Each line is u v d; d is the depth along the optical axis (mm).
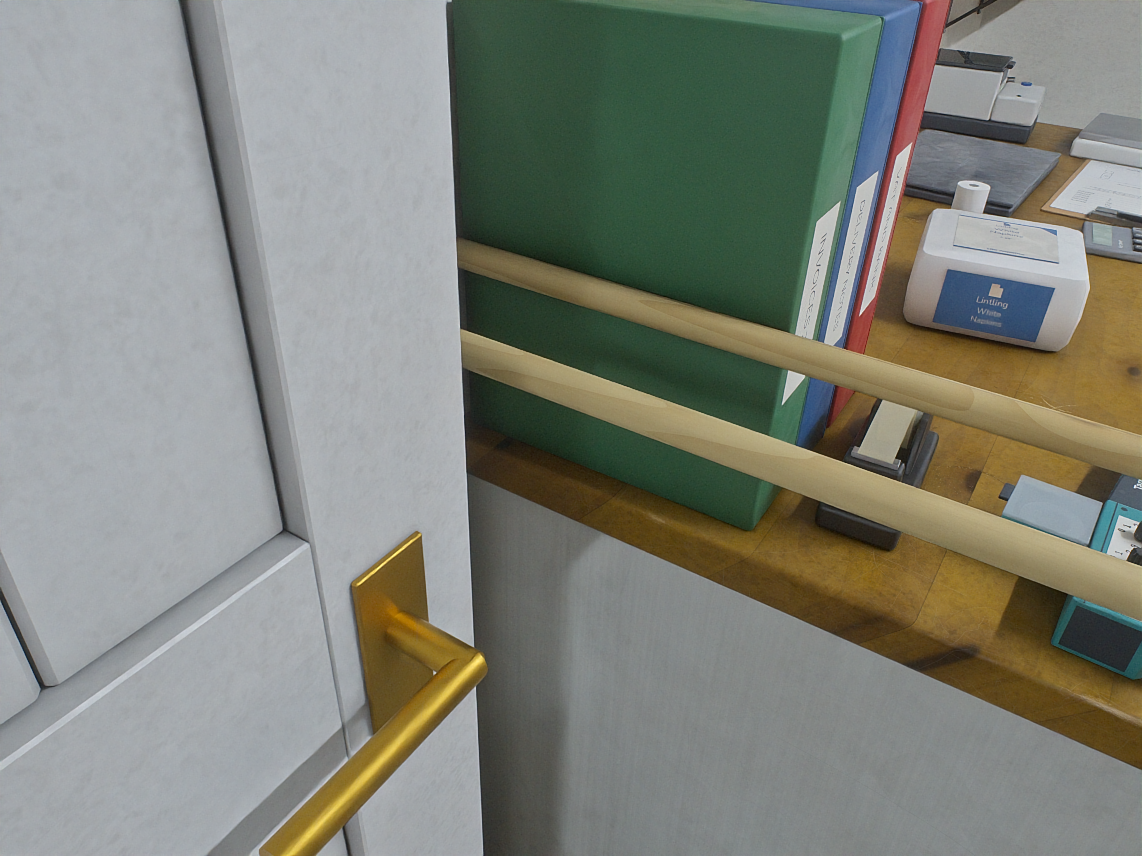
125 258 261
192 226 277
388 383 365
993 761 601
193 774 342
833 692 653
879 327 932
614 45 526
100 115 241
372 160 316
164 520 305
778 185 512
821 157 492
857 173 570
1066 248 905
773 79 485
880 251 703
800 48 470
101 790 305
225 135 270
